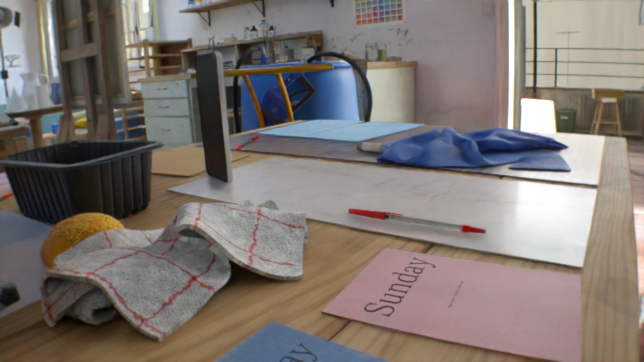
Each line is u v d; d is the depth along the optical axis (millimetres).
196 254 308
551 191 467
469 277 295
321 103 1730
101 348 233
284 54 3171
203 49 4019
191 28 4229
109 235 337
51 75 6417
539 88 5406
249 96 1794
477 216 407
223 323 259
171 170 669
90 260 276
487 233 366
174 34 4401
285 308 274
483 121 2821
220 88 539
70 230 329
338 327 253
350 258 342
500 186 497
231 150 826
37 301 284
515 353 211
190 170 661
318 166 646
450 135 701
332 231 399
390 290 287
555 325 230
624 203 417
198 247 317
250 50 1865
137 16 4815
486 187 497
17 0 6074
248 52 1858
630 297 248
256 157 747
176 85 3426
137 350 232
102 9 1715
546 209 412
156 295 265
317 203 475
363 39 3187
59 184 401
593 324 227
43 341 237
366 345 232
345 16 3226
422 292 281
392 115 2767
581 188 470
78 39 1896
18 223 454
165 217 460
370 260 336
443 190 495
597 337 215
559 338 218
